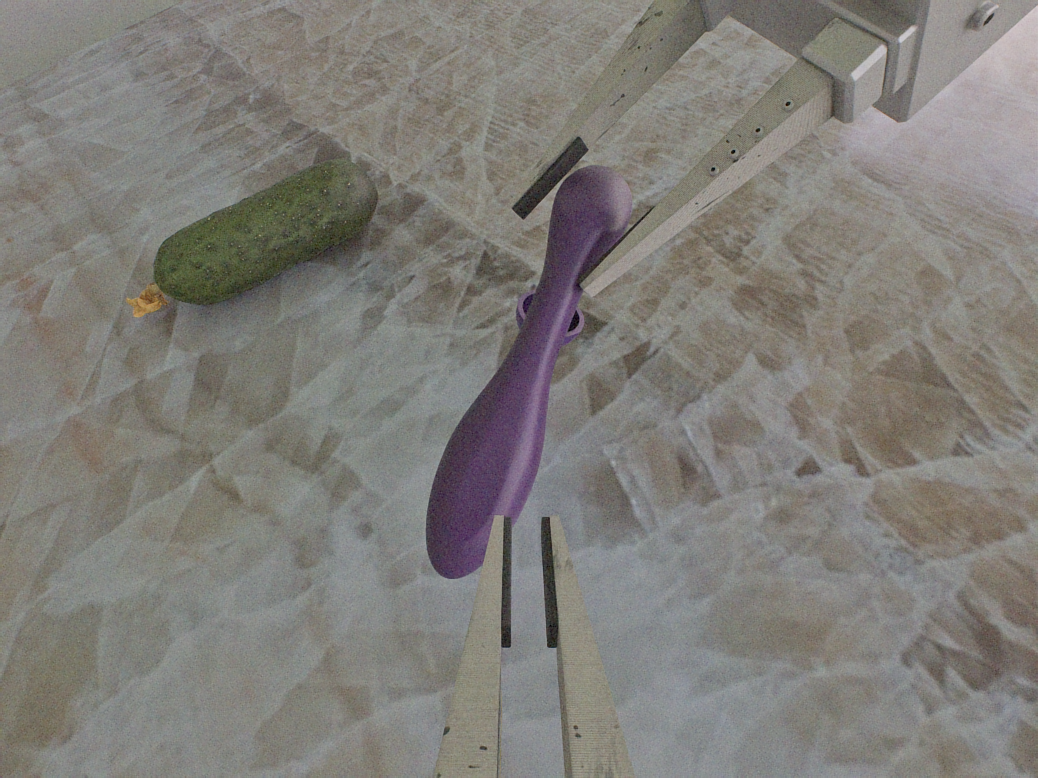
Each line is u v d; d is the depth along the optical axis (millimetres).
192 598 251
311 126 445
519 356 174
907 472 243
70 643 246
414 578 244
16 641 250
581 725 89
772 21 171
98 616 252
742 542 236
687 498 249
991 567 220
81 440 305
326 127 441
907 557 225
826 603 220
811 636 214
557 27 482
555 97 426
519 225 355
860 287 299
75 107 507
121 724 226
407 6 537
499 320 316
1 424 318
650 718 206
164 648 241
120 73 532
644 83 184
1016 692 198
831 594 221
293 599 245
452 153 404
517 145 400
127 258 384
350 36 518
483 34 491
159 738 222
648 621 224
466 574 167
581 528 247
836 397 266
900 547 228
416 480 269
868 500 239
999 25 153
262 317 339
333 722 218
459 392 293
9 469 301
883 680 204
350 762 210
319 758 212
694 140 380
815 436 257
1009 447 244
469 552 164
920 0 127
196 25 569
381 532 257
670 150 377
